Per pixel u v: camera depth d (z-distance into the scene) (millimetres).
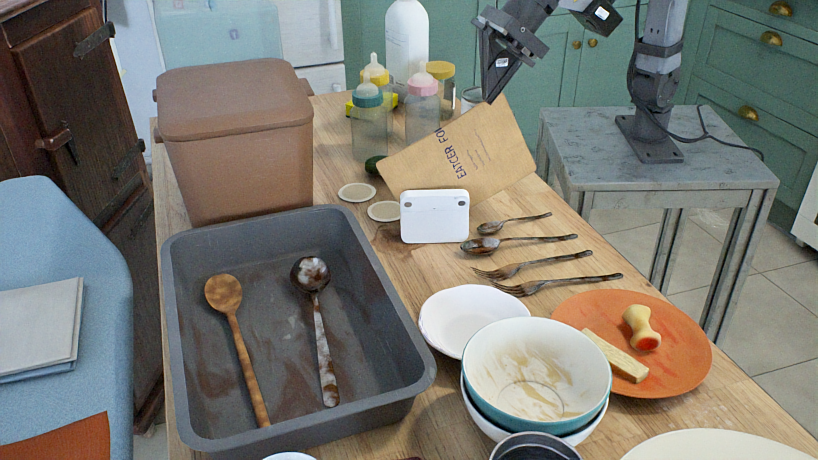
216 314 889
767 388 1978
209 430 728
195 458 703
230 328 850
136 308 1767
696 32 2789
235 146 922
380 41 2450
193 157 912
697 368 778
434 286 934
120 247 1670
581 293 883
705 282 2390
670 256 1567
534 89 2775
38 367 840
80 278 986
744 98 2615
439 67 1349
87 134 1505
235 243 962
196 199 955
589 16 898
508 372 740
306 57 2282
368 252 892
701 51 2782
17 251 1072
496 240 1002
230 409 754
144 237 1785
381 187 1164
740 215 1188
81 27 1462
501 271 955
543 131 1379
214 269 966
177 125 896
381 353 824
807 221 2424
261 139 927
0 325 894
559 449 593
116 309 951
